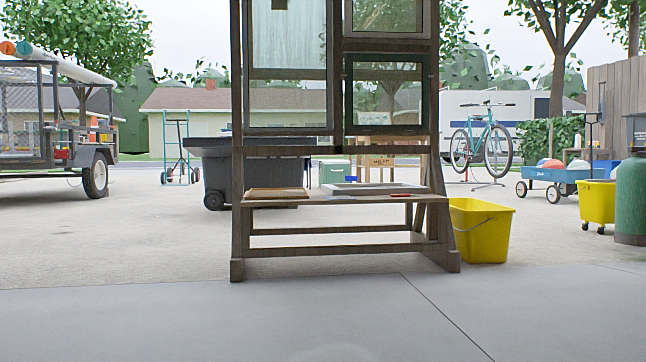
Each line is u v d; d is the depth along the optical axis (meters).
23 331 1.297
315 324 1.332
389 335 1.250
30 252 2.309
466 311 1.428
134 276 1.854
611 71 6.680
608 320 1.345
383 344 1.192
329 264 2.023
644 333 1.250
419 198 1.852
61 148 4.365
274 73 1.999
